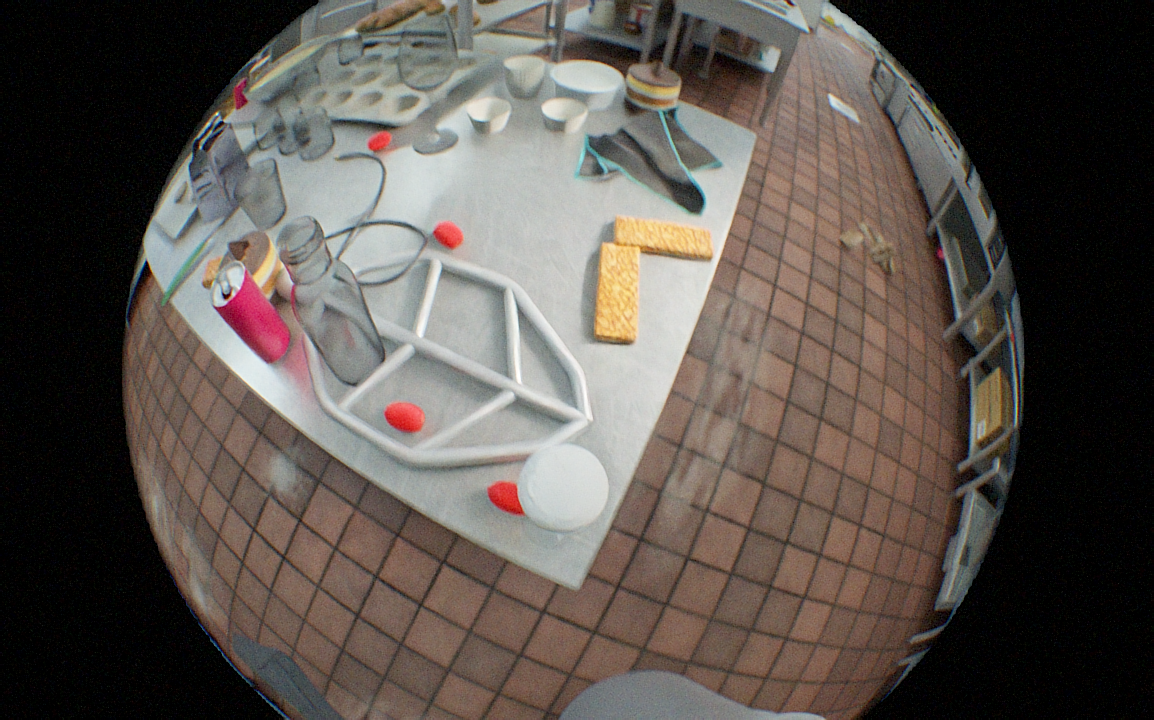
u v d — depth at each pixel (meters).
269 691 0.796
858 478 1.368
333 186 0.539
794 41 1.510
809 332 1.597
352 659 0.991
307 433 0.400
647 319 0.484
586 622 1.135
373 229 0.508
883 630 1.104
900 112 2.462
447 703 0.976
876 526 1.293
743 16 1.530
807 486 1.346
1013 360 0.935
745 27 1.601
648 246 0.511
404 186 0.541
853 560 1.239
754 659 1.093
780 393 1.477
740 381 1.481
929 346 1.668
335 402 0.416
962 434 1.488
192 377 1.285
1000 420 1.040
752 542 1.261
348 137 0.590
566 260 0.507
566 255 0.510
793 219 1.858
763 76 2.607
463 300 0.475
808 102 2.539
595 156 0.587
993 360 1.489
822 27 5.366
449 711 0.965
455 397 0.431
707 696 0.747
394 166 0.558
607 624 1.136
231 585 0.993
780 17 1.377
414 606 1.104
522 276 0.493
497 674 1.042
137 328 1.316
